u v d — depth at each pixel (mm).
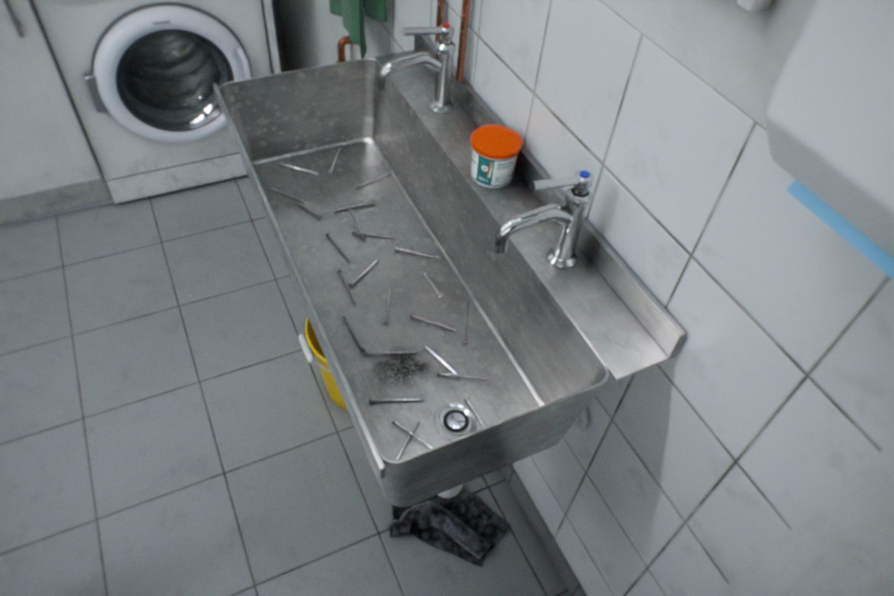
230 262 2148
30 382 1806
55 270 2079
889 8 417
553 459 1415
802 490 781
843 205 512
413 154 1335
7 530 1541
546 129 1069
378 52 1693
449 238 1267
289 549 1552
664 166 840
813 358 712
